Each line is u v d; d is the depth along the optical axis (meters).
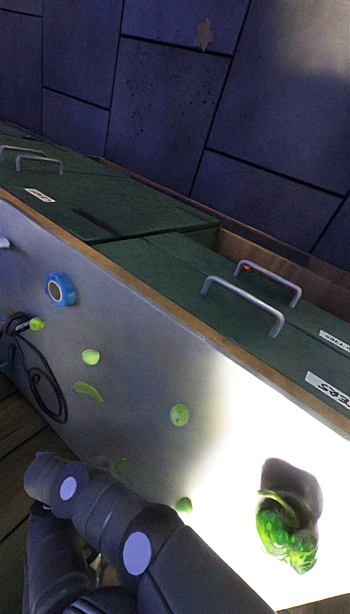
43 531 0.129
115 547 0.105
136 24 1.087
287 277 0.778
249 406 0.293
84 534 0.116
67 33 1.297
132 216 0.614
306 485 0.283
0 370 0.800
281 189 0.975
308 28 0.793
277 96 0.891
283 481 0.300
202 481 0.390
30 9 1.382
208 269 0.489
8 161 0.690
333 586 0.307
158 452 0.435
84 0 1.187
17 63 1.569
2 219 0.487
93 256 0.394
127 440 0.484
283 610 0.503
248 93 0.937
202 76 1.006
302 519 0.266
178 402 0.363
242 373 0.284
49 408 0.669
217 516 0.397
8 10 1.481
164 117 1.147
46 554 0.117
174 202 0.876
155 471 0.461
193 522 0.442
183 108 1.087
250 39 0.884
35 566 0.113
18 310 0.581
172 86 1.084
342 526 0.273
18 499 0.567
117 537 0.107
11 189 0.525
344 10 0.739
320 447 0.259
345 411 0.278
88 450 0.608
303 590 0.339
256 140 0.970
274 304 0.448
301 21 0.797
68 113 1.463
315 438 0.259
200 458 0.375
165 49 1.053
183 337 0.318
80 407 0.557
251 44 0.886
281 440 0.283
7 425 0.680
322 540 0.295
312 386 0.296
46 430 0.699
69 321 0.466
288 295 0.500
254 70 0.905
